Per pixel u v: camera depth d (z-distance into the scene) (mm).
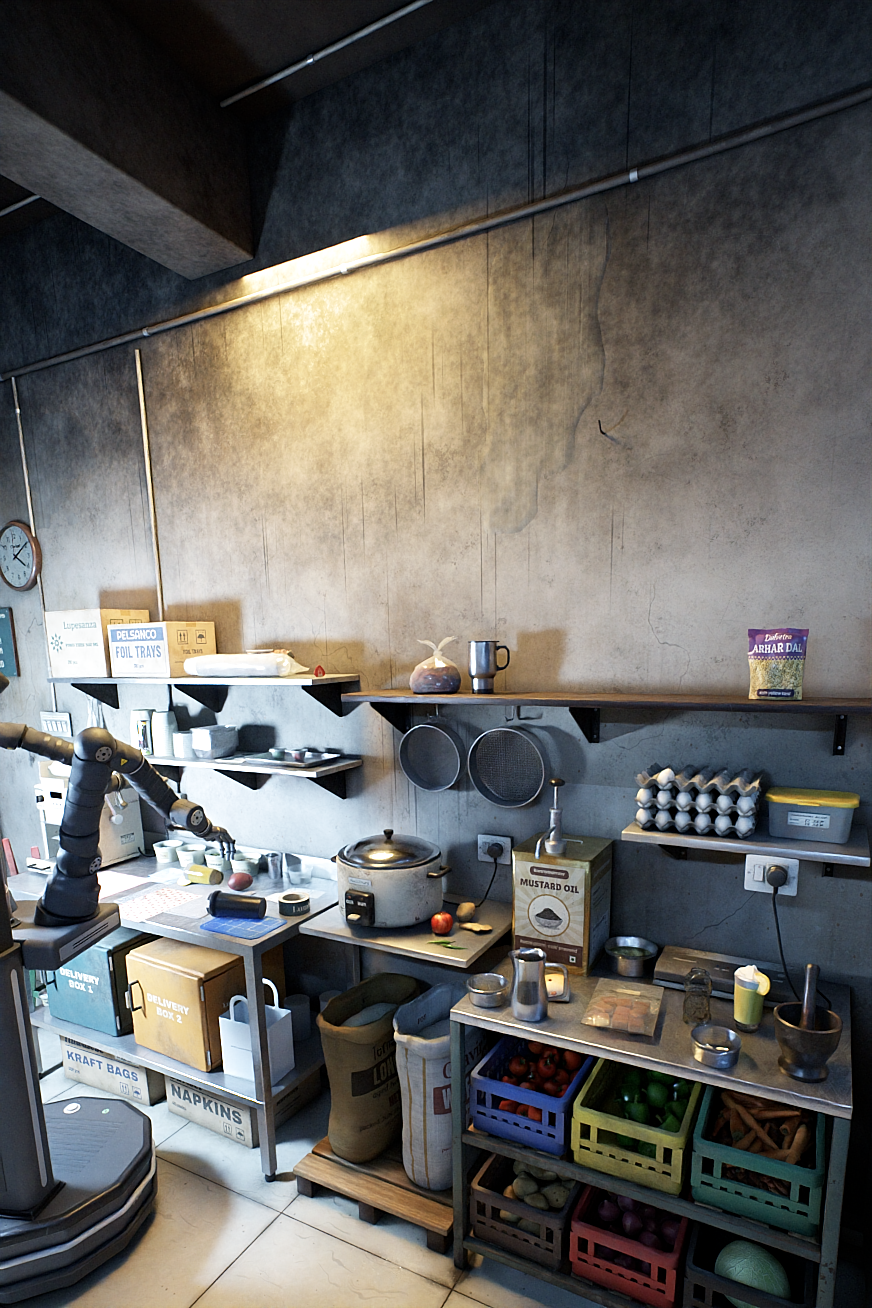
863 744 1860
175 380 2708
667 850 1964
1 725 2128
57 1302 1987
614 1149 1777
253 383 2545
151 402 2784
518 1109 1962
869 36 1611
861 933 1945
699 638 2003
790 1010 1632
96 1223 2031
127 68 1996
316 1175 2308
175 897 2611
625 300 1931
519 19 1931
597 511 2070
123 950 2746
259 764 2561
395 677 2493
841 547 1803
